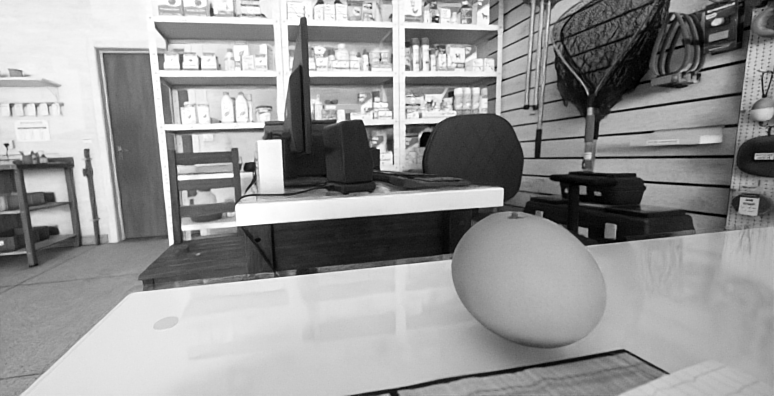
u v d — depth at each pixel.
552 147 1.566
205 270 0.999
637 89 1.192
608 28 1.280
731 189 0.950
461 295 0.111
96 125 2.837
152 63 1.535
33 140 2.763
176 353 0.117
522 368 0.092
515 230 0.099
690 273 0.169
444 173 1.332
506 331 0.097
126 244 2.877
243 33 1.769
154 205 3.101
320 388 0.096
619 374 0.088
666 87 1.068
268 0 2.956
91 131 2.836
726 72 0.959
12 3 2.627
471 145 1.294
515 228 0.099
